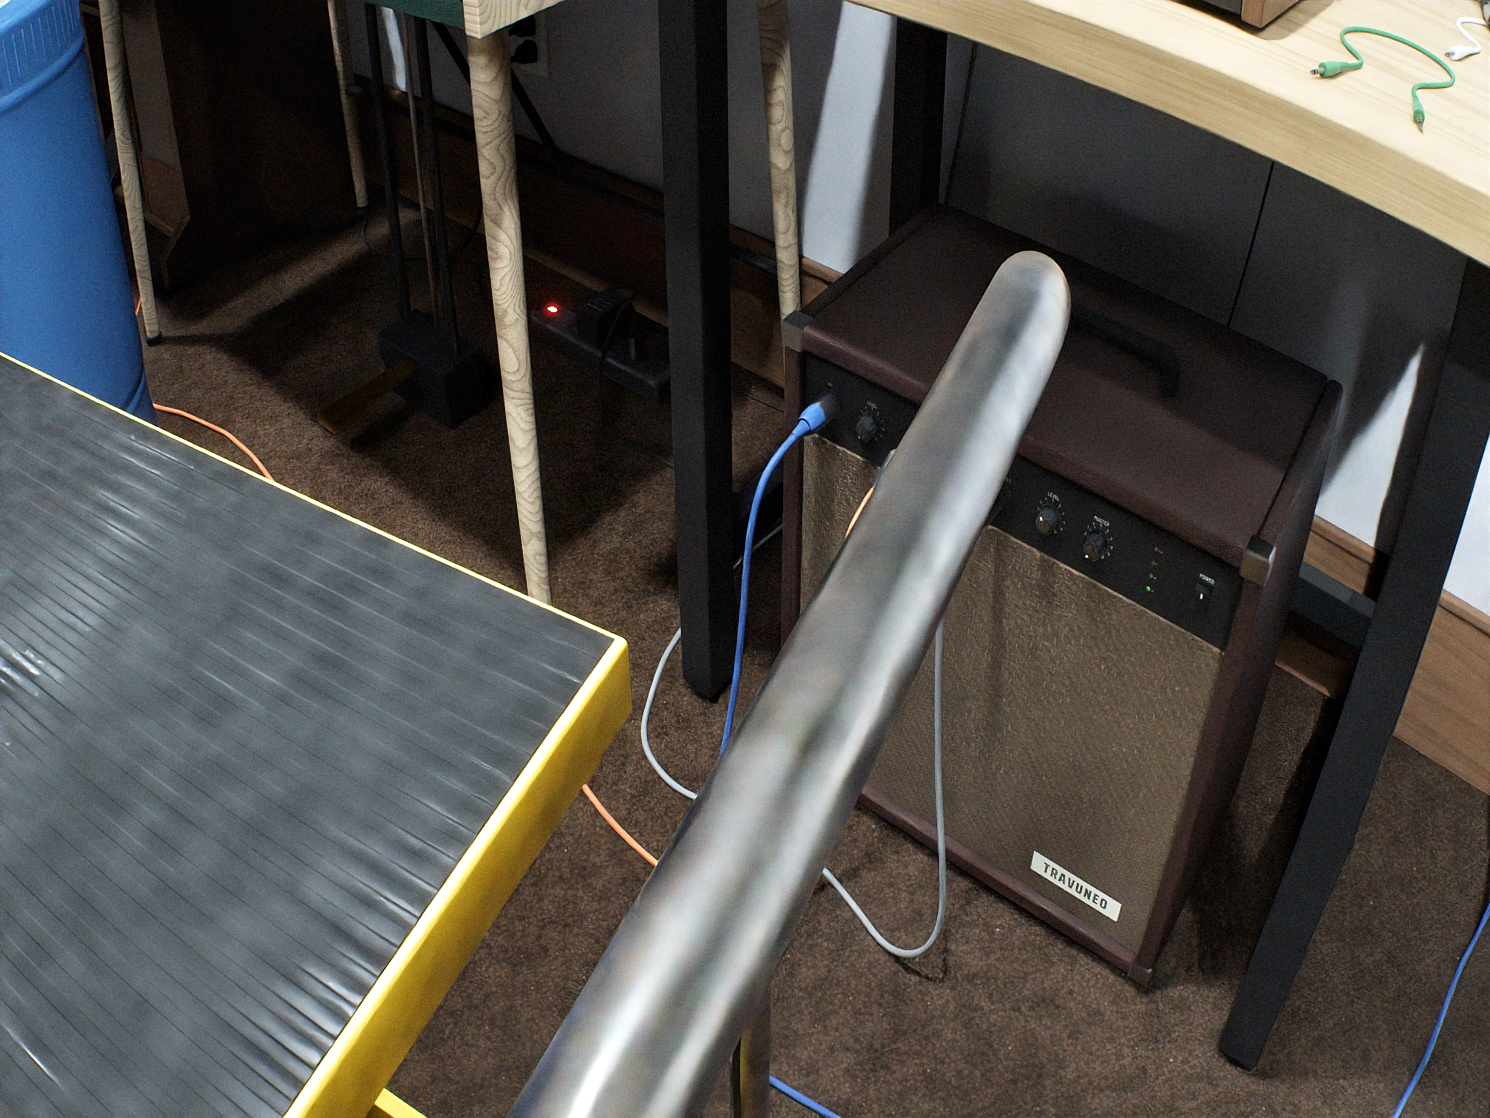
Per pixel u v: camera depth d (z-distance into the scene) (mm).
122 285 1558
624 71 1809
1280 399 1011
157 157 2169
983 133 1446
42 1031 399
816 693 187
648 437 1776
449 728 509
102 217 1479
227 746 500
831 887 1254
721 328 1195
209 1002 415
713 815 172
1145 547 953
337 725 510
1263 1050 1093
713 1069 154
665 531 1636
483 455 1754
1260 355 1059
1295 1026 1107
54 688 521
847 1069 1111
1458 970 1120
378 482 1717
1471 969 1126
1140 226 1353
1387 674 813
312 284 2114
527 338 1266
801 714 184
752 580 1569
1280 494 922
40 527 603
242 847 465
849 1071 1110
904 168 1420
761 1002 570
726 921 161
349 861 461
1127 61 719
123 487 626
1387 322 1181
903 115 1388
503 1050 1125
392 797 484
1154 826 1064
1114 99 1306
